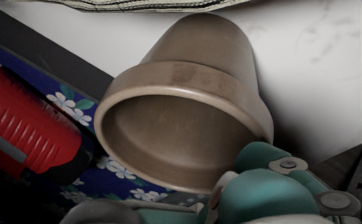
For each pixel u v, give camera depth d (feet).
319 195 0.454
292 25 0.938
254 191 0.284
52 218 2.814
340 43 0.941
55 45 1.347
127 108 0.947
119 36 1.103
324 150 1.288
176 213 0.345
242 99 0.738
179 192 1.986
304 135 1.252
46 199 2.530
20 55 1.433
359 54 0.951
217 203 0.351
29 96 1.478
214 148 1.011
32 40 1.353
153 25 1.044
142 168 0.988
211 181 0.978
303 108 1.156
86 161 1.590
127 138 0.976
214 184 0.969
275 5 0.906
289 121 1.216
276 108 1.184
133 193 2.115
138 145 0.997
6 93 1.399
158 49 0.867
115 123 0.931
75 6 0.662
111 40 1.122
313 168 7.011
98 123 0.846
